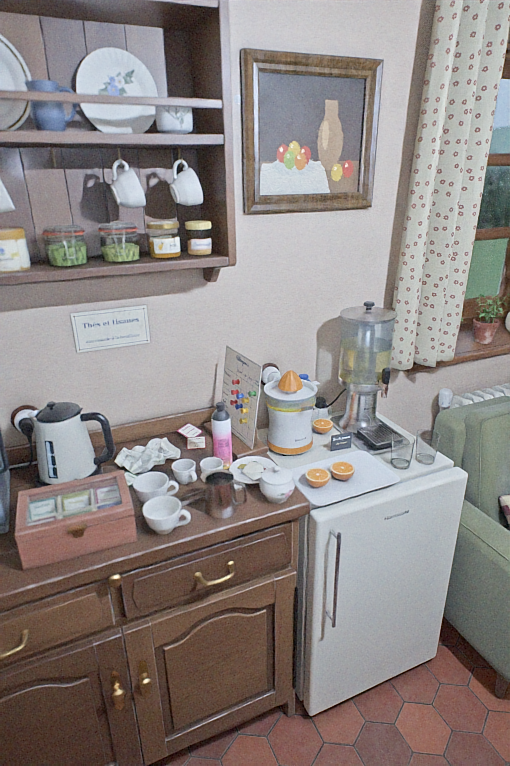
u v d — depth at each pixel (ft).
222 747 5.294
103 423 4.476
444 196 5.441
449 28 4.676
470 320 8.373
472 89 4.949
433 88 4.917
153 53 4.184
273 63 4.576
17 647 3.549
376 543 4.815
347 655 5.289
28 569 3.643
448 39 4.704
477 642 5.640
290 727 5.469
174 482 4.307
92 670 4.073
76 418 4.395
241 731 5.438
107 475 4.165
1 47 3.730
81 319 4.744
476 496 5.948
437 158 5.100
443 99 4.879
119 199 4.044
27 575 3.589
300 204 5.149
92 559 3.723
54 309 4.626
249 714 5.138
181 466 4.683
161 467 4.865
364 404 5.593
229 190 4.124
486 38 4.997
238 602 4.486
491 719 5.529
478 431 5.748
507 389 7.250
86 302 4.719
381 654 5.549
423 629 5.720
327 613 4.846
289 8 4.530
